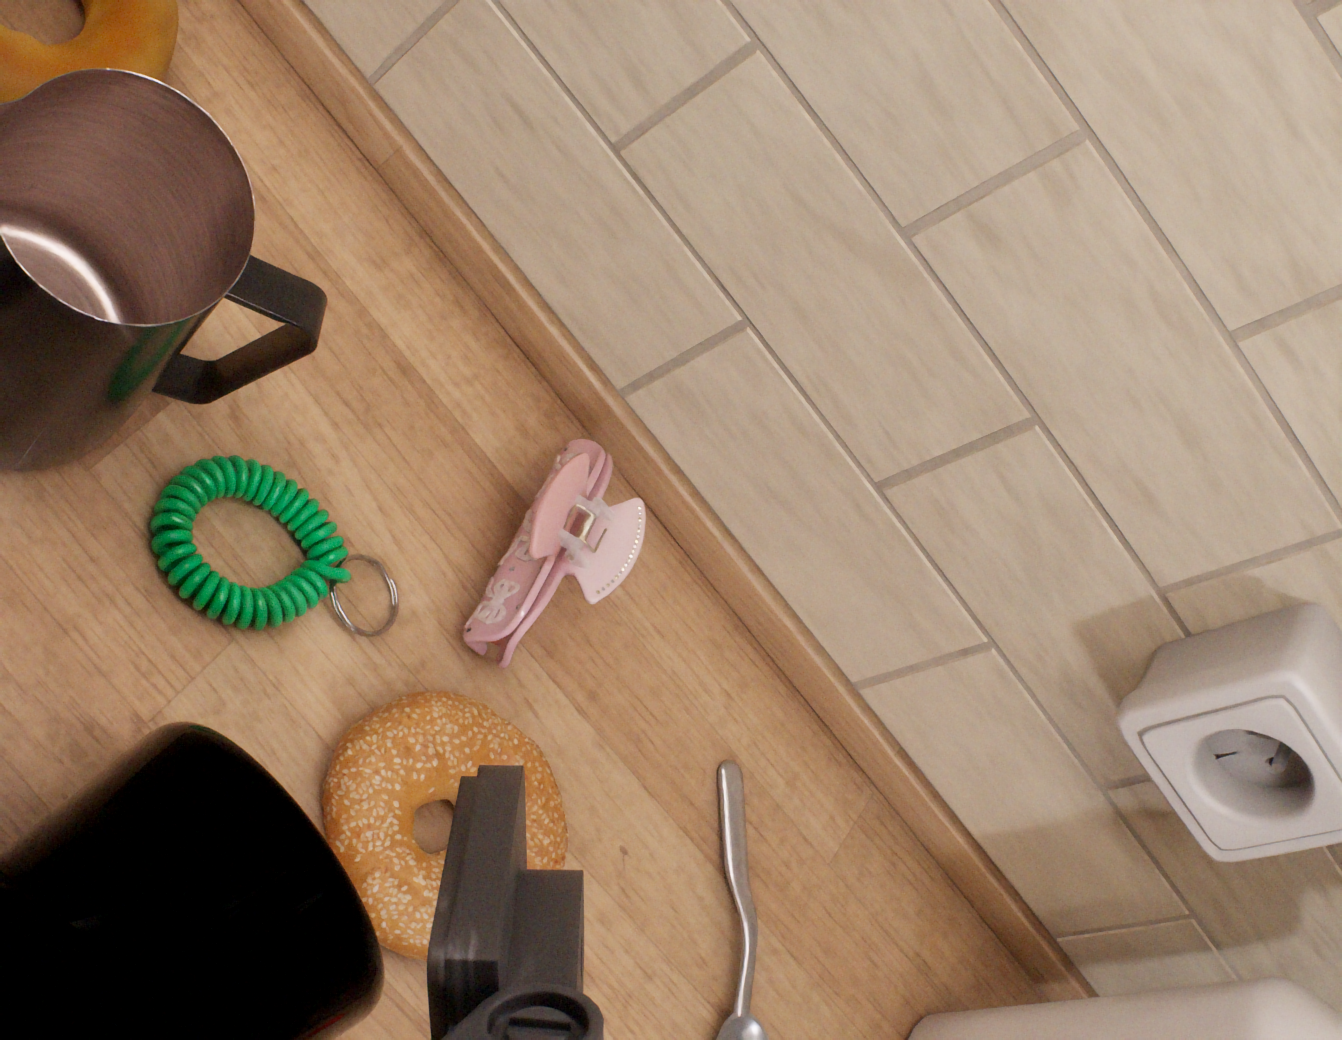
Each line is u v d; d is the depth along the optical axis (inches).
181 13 22.04
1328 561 19.16
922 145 18.67
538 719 22.51
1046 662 22.75
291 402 21.47
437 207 23.21
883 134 18.86
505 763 20.77
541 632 22.98
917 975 25.62
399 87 22.40
